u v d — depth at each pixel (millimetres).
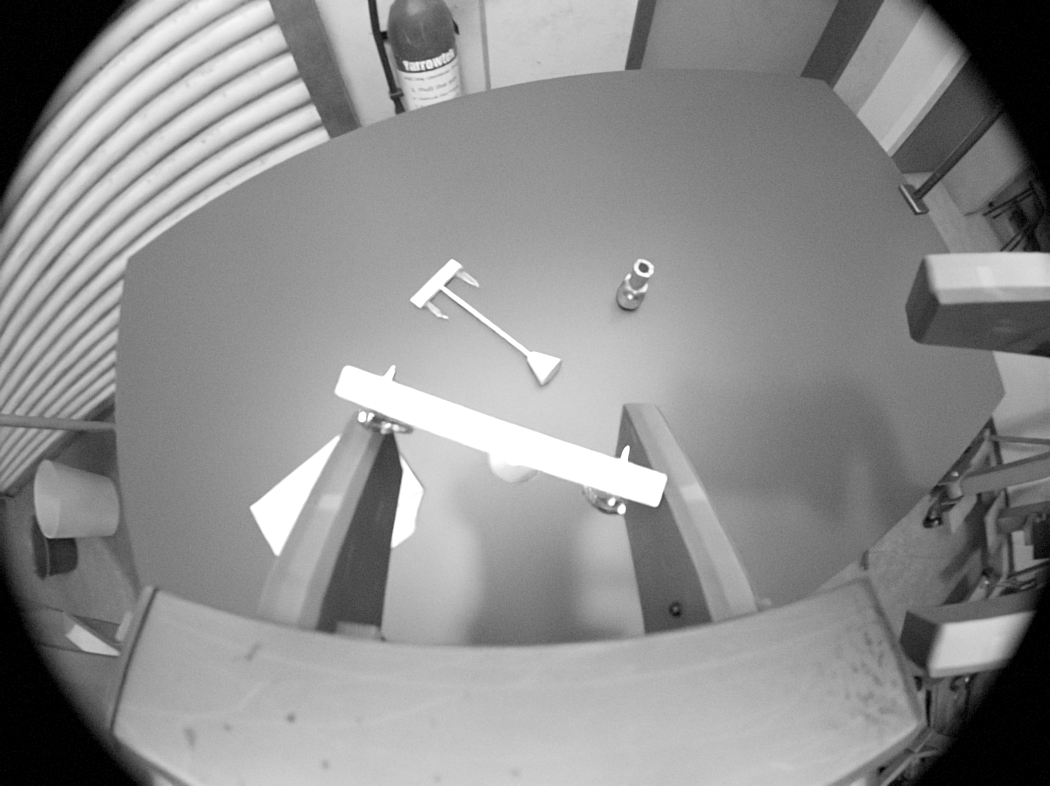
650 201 435
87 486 936
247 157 709
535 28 744
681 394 380
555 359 364
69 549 962
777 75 534
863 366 389
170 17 297
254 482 356
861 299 411
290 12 423
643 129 468
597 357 388
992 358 397
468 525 351
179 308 406
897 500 348
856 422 372
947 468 354
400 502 350
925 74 778
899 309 410
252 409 375
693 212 433
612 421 374
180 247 431
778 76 533
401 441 369
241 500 351
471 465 364
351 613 59
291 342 392
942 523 988
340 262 415
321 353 389
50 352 720
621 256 416
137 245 709
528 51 810
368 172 448
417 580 338
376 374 384
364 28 596
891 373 387
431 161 450
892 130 1157
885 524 342
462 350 390
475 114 472
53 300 600
